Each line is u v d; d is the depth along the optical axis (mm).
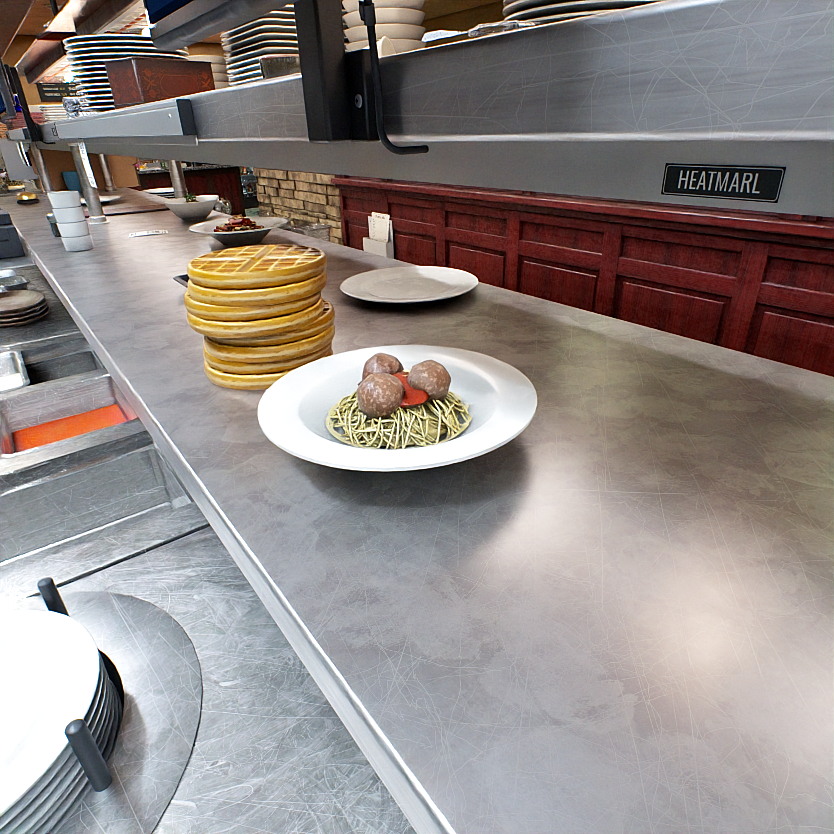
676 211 2159
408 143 541
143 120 785
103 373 1386
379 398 522
